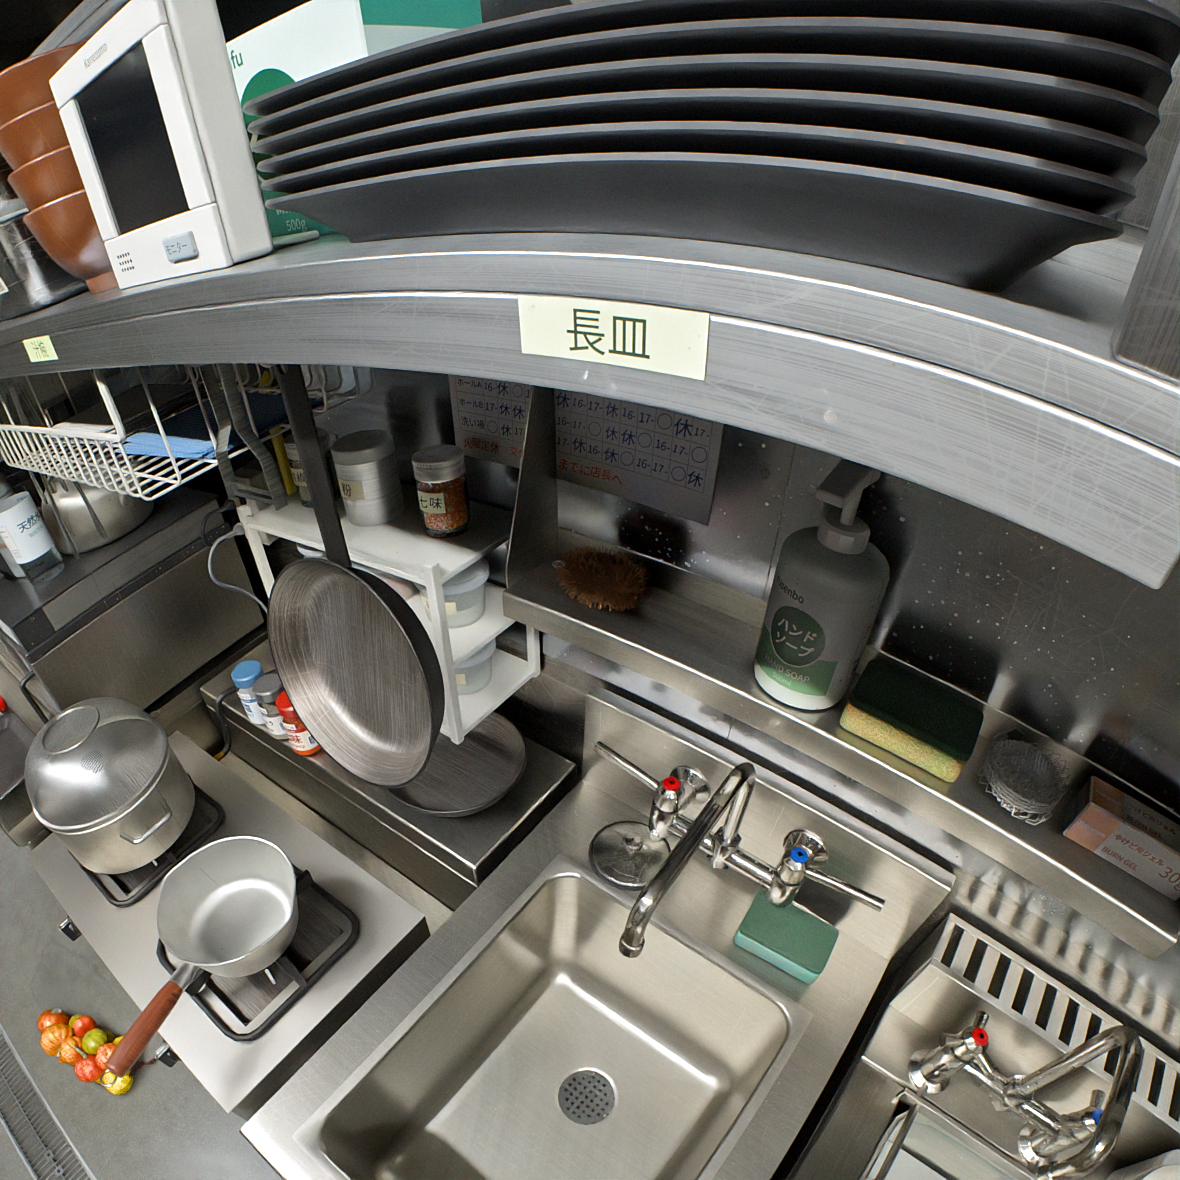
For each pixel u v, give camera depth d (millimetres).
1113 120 56
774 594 448
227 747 1125
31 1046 1698
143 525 939
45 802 773
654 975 823
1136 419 76
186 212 214
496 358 170
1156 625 300
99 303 267
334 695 595
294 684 586
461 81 126
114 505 880
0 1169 1496
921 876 569
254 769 1185
